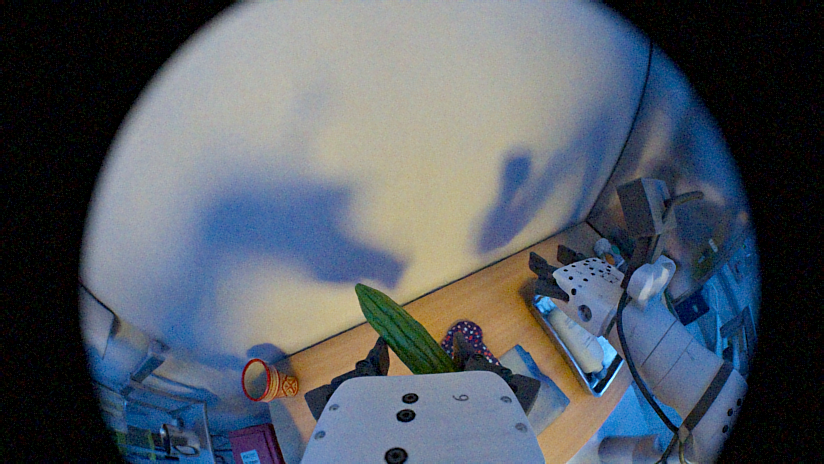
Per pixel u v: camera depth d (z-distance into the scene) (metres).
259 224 0.158
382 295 0.183
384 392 0.089
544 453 0.252
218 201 0.111
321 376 0.362
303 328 0.340
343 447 0.054
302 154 0.131
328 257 0.244
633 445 0.184
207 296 0.169
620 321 0.120
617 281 0.155
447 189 0.243
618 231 0.460
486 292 0.445
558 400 0.304
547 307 0.410
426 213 0.264
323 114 0.111
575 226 0.563
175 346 0.169
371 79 0.101
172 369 0.189
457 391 0.086
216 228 0.127
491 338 0.388
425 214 0.264
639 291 0.093
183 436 0.154
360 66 0.087
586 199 0.456
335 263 0.259
